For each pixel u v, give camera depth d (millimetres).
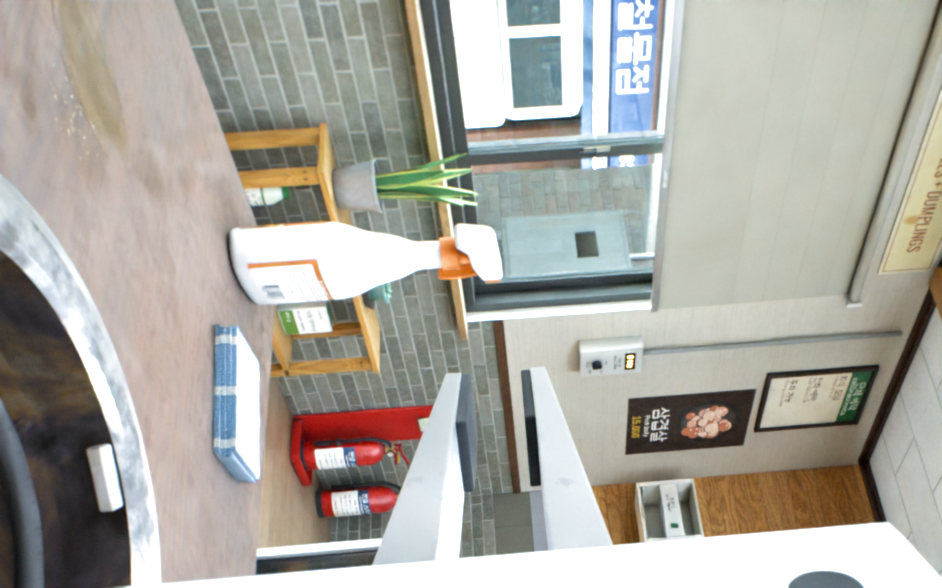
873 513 4755
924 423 4164
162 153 809
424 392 4149
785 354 4162
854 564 84
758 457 4811
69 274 615
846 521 4789
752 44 2884
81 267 639
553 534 122
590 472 4781
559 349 3997
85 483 679
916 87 3043
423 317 3767
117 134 716
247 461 908
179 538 773
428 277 3594
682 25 2812
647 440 4598
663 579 83
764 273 3693
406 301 3686
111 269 686
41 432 664
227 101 2917
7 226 543
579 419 4410
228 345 903
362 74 2885
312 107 2962
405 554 120
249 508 969
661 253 3537
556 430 160
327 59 2835
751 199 3383
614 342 3948
